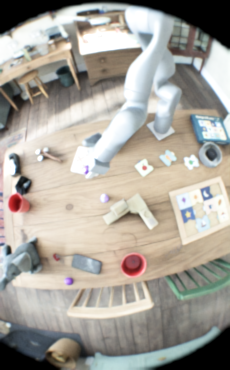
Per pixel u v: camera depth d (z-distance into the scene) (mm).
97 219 806
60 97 2042
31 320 1324
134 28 252
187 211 747
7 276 574
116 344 1165
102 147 523
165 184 807
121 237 770
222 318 1050
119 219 793
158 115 744
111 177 851
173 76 1940
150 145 871
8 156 907
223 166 786
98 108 1893
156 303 1267
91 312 590
